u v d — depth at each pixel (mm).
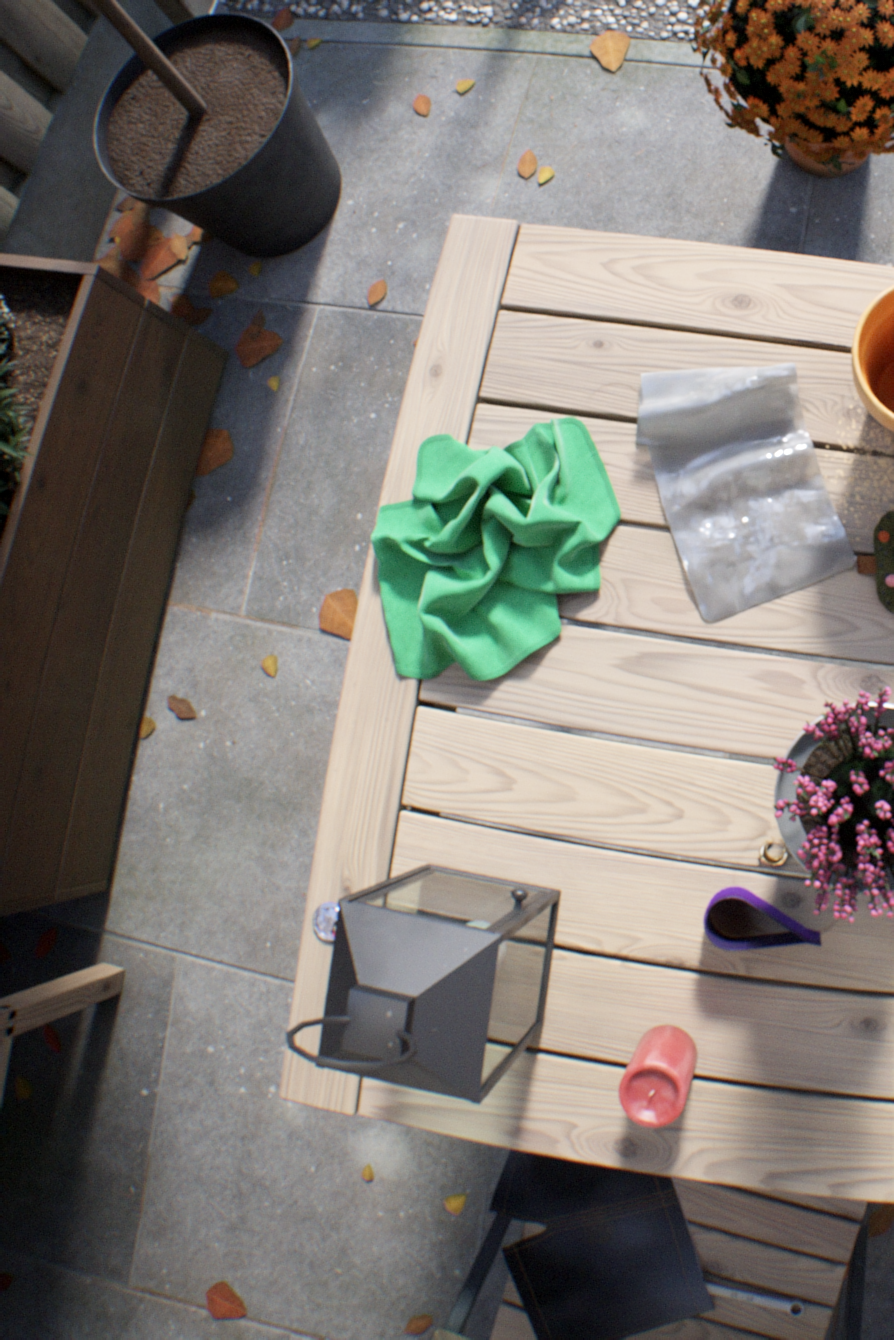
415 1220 1360
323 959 813
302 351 1735
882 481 948
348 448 1691
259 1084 1403
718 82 1906
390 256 1789
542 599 899
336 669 1591
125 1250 1313
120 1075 1390
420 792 858
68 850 1356
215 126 1503
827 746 733
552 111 1879
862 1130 794
